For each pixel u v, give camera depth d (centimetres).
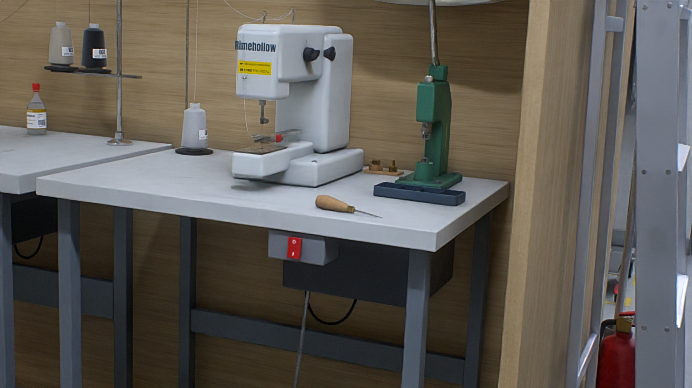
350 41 197.1
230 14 219.8
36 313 258.2
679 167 162.4
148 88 232.1
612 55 195.4
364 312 218.7
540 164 139.4
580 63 166.1
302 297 224.5
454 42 199.9
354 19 207.9
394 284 169.7
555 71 142.4
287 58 172.8
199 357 239.1
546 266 156.3
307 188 180.6
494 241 203.6
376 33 206.4
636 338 166.0
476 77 199.3
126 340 235.7
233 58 221.4
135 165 197.6
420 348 157.1
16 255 257.7
